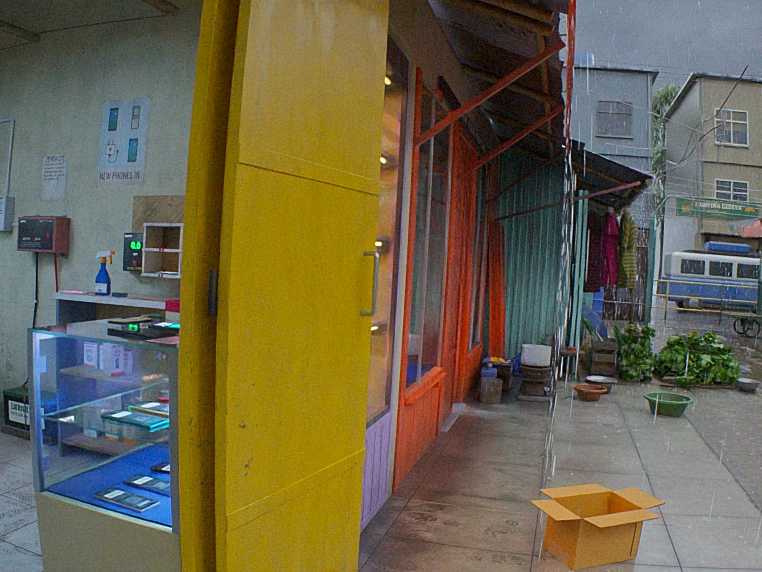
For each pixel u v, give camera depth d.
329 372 1.601
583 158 6.673
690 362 6.334
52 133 3.423
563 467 3.507
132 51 3.240
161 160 3.205
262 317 1.331
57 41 3.401
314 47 1.412
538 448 3.890
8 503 2.428
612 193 7.790
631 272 7.150
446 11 3.391
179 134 3.168
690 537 2.469
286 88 1.332
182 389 1.269
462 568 2.253
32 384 1.432
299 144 1.398
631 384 6.208
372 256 1.763
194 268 1.247
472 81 4.873
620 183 6.566
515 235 6.869
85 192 3.360
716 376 6.192
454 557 2.347
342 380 1.665
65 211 3.409
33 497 2.539
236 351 1.260
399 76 2.670
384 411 2.768
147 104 3.218
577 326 6.706
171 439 1.319
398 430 3.020
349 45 1.553
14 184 3.528
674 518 2.697
